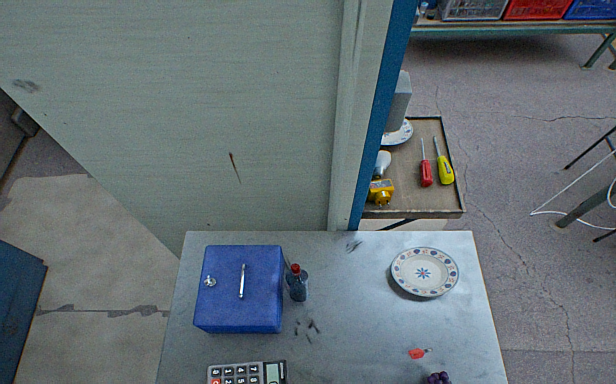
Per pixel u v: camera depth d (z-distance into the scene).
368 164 0.499
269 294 0.551
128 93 0.714
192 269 0.663
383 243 0.682
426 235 0.688
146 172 0.974
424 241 0.682
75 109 0.756
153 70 0.662
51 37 0.601
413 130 0.820
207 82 0.687
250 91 0.707
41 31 0.591
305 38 0.599
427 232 0.691
